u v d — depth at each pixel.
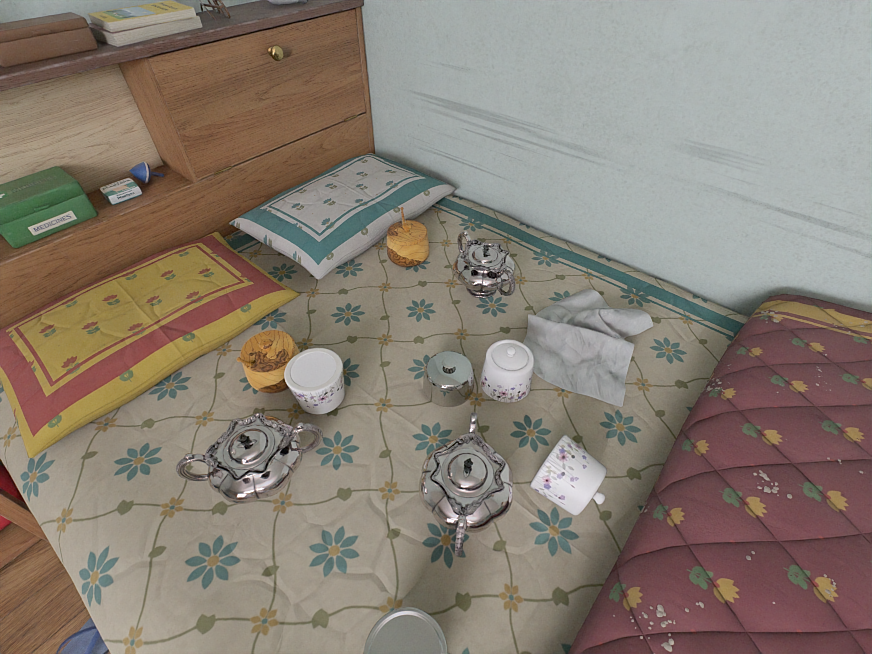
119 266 1.069
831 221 0.836
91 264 1.020
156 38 0.928
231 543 0.674
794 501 0.574
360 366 0.913
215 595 0.620
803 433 0.646
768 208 0.889
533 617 0.608
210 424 0.818
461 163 1.331
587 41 0.932
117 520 0.685
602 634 0.503
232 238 1.226
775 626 0.477
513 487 0.735
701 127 0.886
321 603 0.620
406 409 0.840
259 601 0.619
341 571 0.648
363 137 1.469
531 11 0.970
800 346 0.779
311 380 0.765
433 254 1.174
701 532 0.559
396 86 1.327
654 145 0.961
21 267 0.921
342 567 0.651
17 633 1.015
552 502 0.717
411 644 0.527
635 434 0.803
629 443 0.790
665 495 0.615
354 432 0.807
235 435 0.694
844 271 0.866
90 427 0.805
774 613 0.486
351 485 0.738
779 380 0.721
